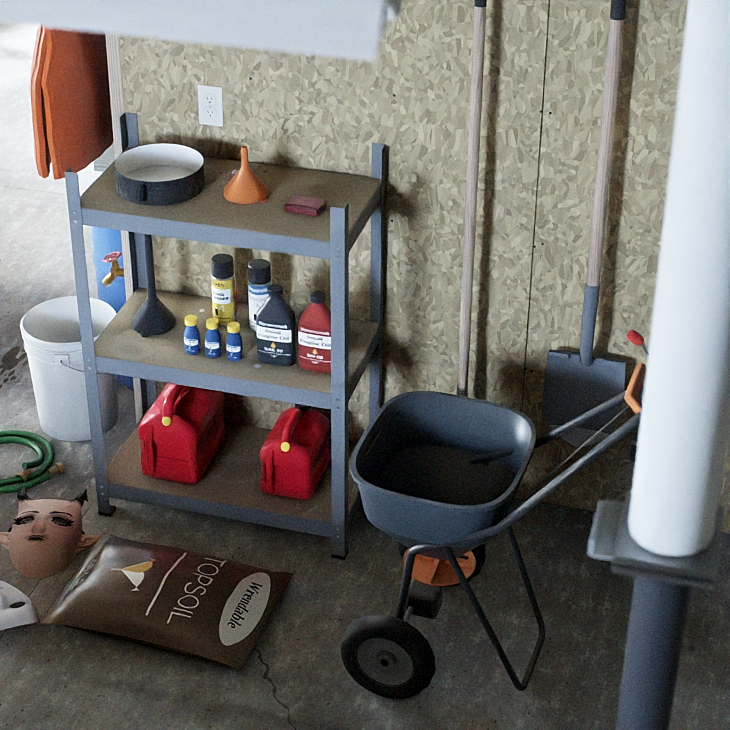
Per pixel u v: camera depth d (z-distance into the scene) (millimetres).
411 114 4189
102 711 3981
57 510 4523
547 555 4529
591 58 3978
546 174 4174
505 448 4061
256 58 4225
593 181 4148
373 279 4474
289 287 4568
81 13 1344
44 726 3933
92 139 4411
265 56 4215
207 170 4332
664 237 1656
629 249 4221
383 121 4221
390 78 4152
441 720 3970
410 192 4308
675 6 3853
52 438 4993
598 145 4093
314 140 4304
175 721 3956
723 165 1559
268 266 4398
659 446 1752
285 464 4473
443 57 4083
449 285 4424
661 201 4126
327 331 4236
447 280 4417
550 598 4371
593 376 4390
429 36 4063
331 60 4170
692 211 1597
